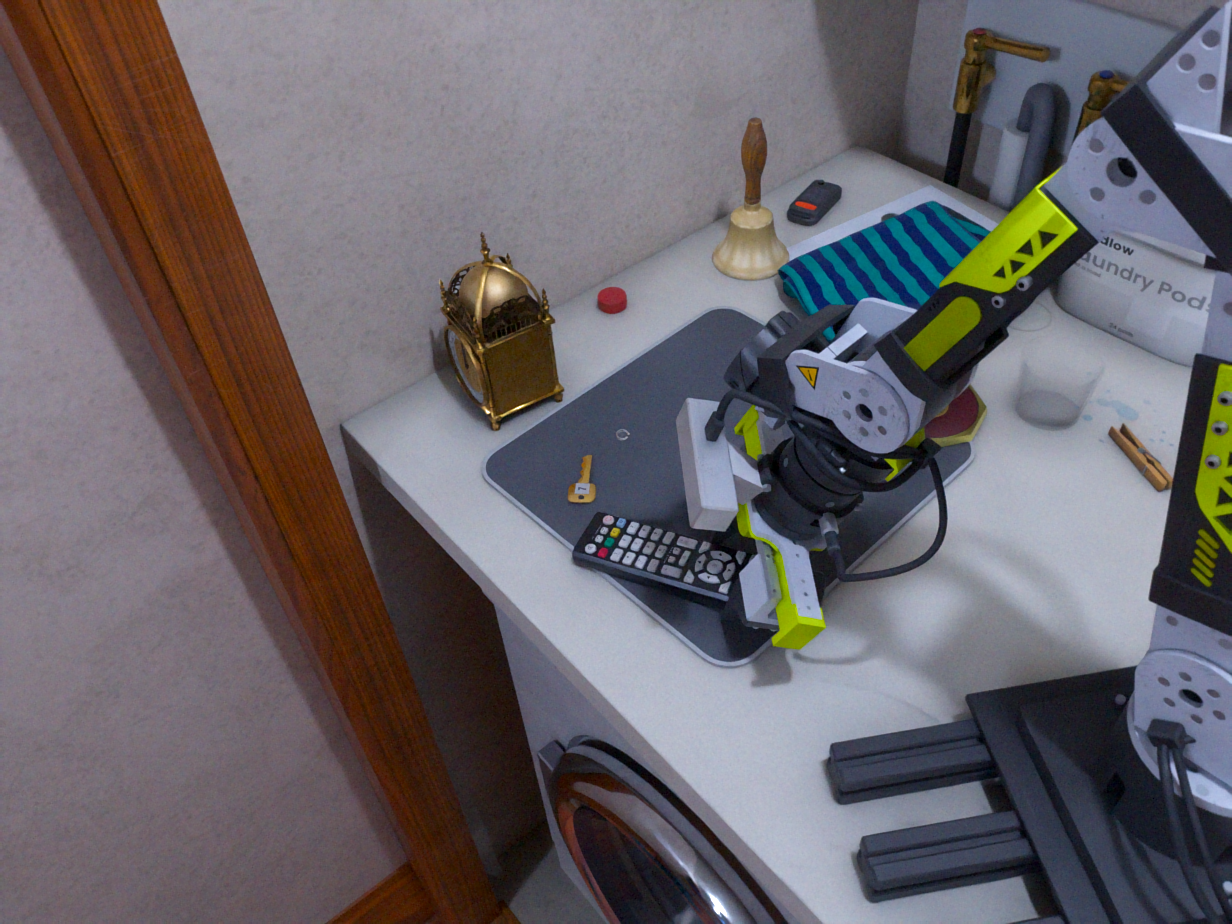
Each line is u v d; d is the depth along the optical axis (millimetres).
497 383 903
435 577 1174
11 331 721
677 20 966
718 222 1153
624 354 1001
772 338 642
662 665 750
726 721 715
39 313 727
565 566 821
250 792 1164
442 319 974
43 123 646
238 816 1172
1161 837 574
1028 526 821
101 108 607
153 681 980
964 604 772
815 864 642
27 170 673
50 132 642
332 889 1387
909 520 833
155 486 865
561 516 854
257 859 1240
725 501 633
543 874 1639
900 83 1251
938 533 618
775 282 1068
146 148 636
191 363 741
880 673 735
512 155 924
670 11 955
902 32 1200
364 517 1047
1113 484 846
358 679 1052
